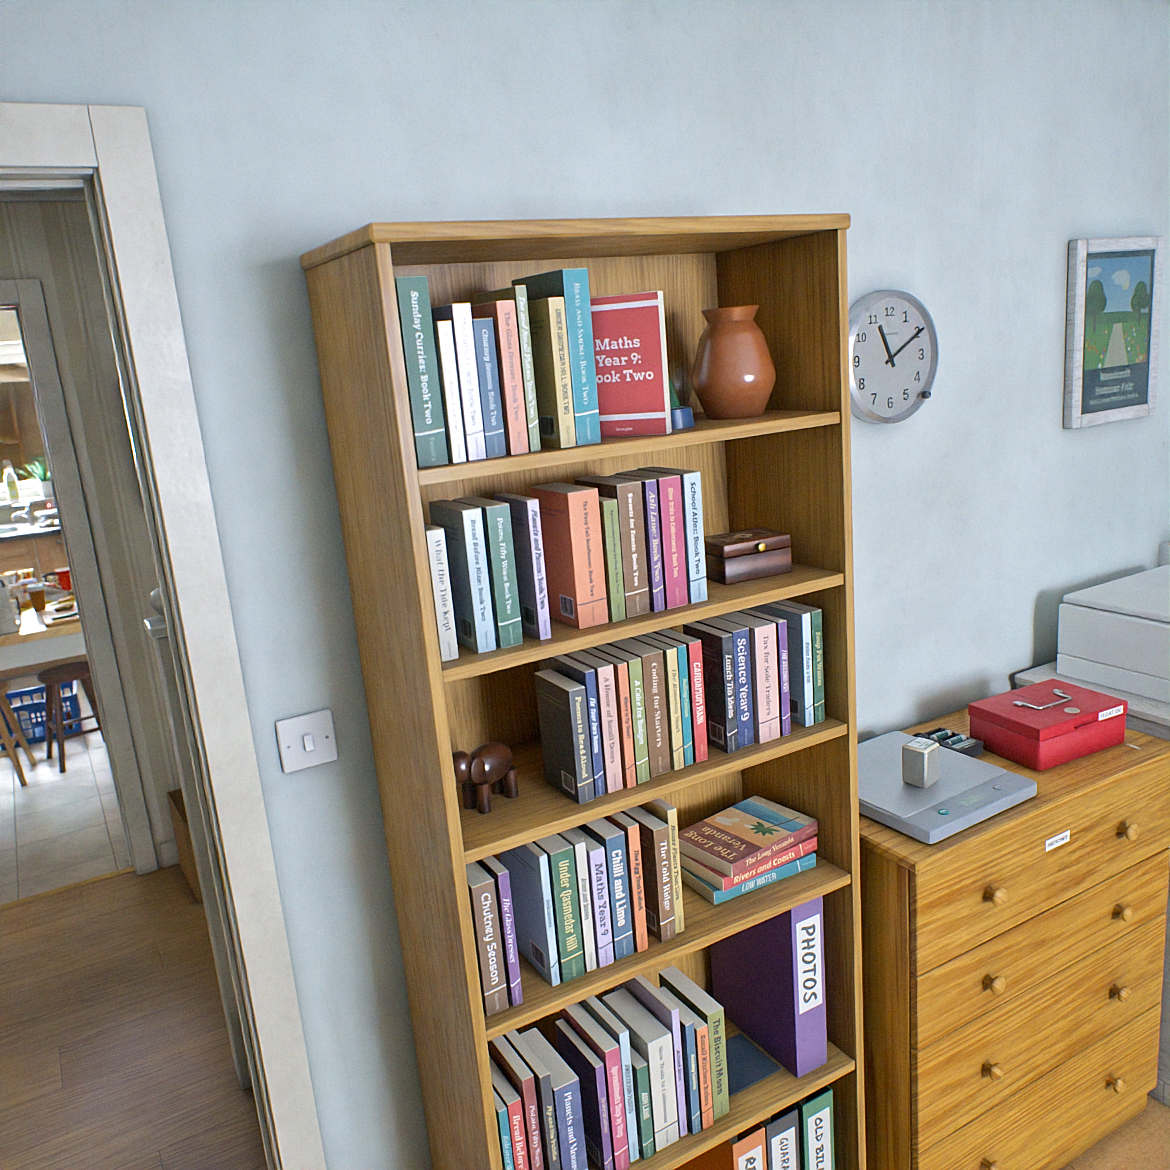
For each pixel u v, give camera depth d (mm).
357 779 1629
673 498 1482
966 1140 1899
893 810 1798
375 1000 1711
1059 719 1982
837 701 1708
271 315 1446
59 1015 2929
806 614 1654
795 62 1820
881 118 1939
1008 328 2212
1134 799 1992
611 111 1657
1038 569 2400
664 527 1483
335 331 1368
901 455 2114
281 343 1460
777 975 1812
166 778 3721
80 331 3346
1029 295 2228
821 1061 1842
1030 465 2324
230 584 1480
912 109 1974
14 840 4095
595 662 1492
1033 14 2093
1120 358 2388
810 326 1597
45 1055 2759
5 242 3202
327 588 1553
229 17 1357
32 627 4449
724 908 1690
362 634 1537
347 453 1427
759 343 1576
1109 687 2258
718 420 1598
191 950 3203
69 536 3417
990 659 2367
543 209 1626
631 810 1632
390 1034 1737
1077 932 1969
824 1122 1848
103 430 3429
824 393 1598
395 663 1416
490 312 1314
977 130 2069
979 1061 1878
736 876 1704
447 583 1331
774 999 1835
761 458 1762
